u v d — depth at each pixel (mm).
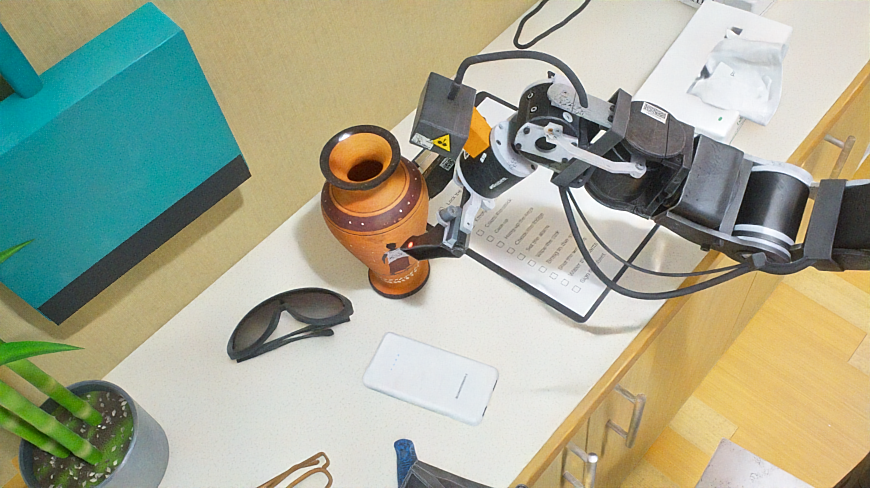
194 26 724
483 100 1041
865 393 1657
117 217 704
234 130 831
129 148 661
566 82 656
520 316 856
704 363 1477
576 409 789
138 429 730
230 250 931
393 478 773
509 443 778
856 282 1804
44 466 733
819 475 1576
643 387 1095
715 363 1619
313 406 827
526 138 650
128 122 642
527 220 921
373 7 891
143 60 612
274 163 906
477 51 1099
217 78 777
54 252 673
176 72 646
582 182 690
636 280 863
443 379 808
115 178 672
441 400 795
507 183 698
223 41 758
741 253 671
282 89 852
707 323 1223
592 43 1078
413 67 1007
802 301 1795
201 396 851
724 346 1574
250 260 945
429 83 671
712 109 919
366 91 961
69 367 837
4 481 852
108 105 615
